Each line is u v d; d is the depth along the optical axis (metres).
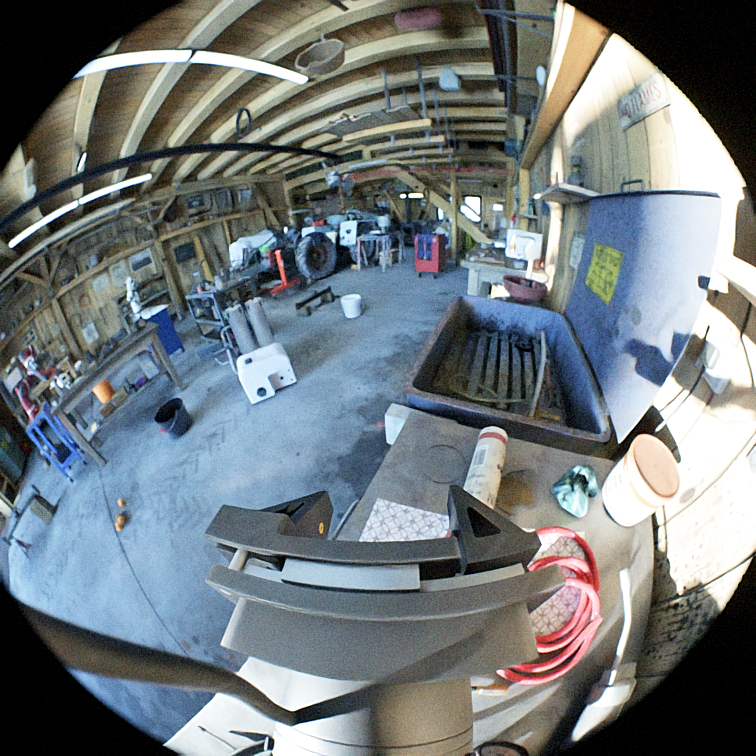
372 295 3.783
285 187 6.516
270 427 1.679
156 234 3.595
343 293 4.032
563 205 0.967
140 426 1.749
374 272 5.130
